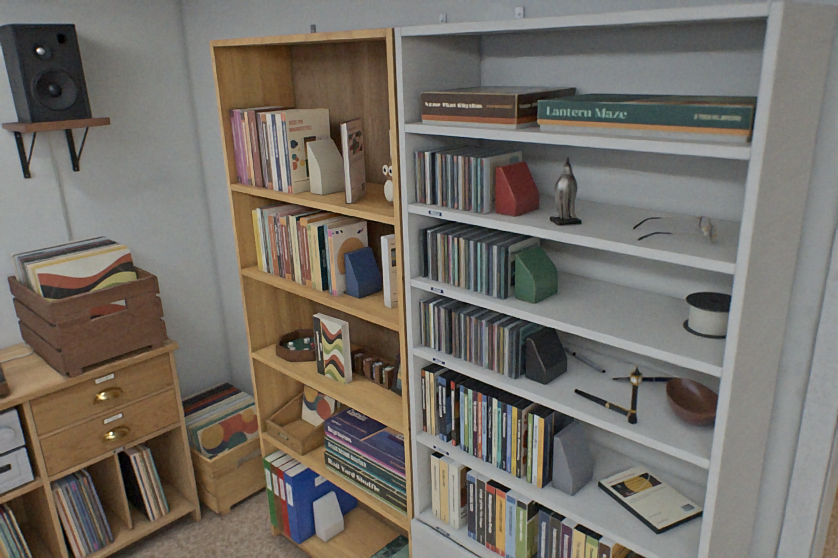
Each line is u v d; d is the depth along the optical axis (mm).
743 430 1264
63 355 2160
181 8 2653
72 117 2231
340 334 2036
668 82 1366
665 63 1360
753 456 1364
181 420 2548
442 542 1812
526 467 1609
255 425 2931
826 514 1456
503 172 1428
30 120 2154
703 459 1220
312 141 1920
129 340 2307
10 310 2436
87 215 2564
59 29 2148
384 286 1850
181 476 2693
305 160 1963
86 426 2282
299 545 2467
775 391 1404
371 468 2056
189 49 2692
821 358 1310
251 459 2801
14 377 2210
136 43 2564
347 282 1942
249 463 2780
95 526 2435
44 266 2214
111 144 2574
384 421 1887
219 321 3088
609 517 1461
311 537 2482
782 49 980
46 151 2414
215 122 2697
